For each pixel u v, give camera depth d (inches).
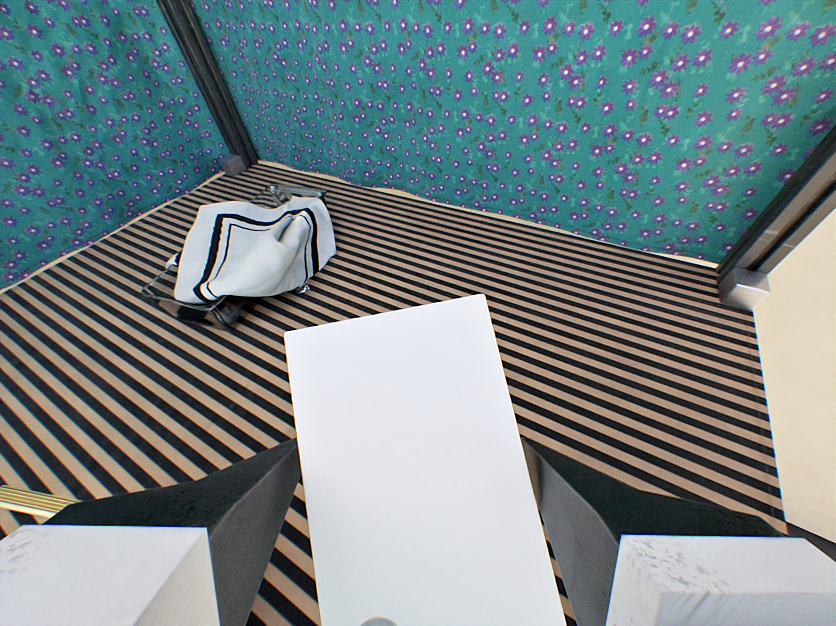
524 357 15.88
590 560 2.98
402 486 4.18
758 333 24.78
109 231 25.88
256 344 17.48
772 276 21.77
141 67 24.60
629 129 16.81
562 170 20.00
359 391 4.37
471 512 4.17
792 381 26.02
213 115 29.30
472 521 4.15
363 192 27.91
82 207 24.03
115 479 13.23
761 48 12.91
